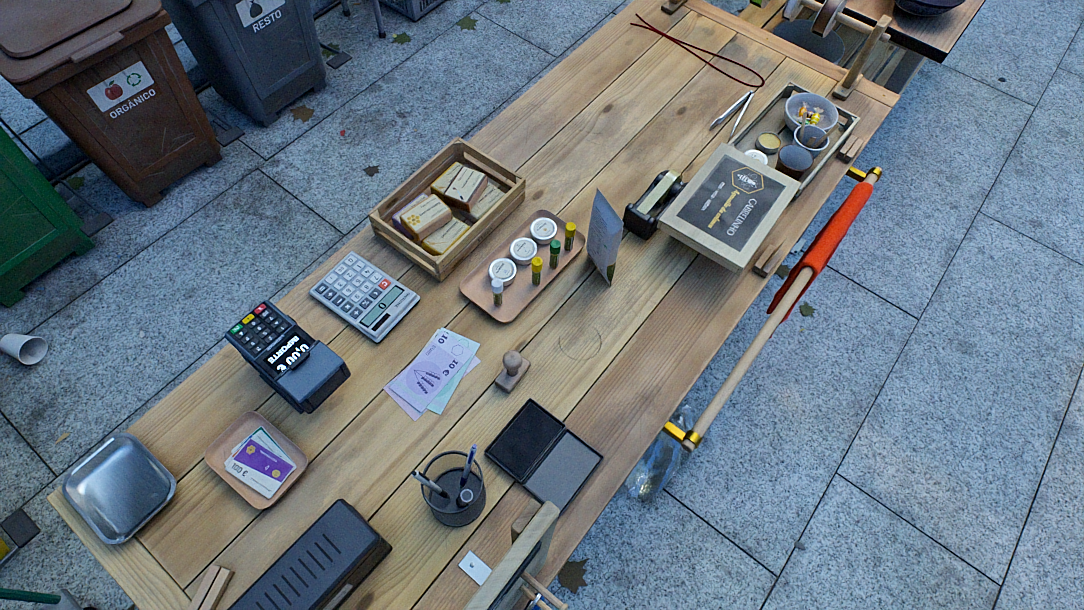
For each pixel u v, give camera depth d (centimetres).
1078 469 176.4
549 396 98.6
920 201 224.2
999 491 172.7
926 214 221.3
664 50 140.9
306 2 213.0
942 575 161.4
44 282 197.4
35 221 182.3
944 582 160.6
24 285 191.3
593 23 269.1
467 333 103.8
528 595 69.9
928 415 183.3
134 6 171.4
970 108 249.1
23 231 181.1
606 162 123.6
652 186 115.5
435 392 98.1
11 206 174.2
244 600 74.1
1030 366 192.3
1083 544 166.2
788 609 156.4
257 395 97.3
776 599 157.5
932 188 227.4
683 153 125.3
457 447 94.1
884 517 168.3
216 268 201.8
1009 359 193.3
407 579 84.8
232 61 203.6
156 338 188.8
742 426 180.1
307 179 221.2
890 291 204.6
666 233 115.3
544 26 267.1
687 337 104.5
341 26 263.3
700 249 104.3
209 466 91.7
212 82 228.7
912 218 220.2
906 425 181.6
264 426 94.7
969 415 183.7
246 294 197.3
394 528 88.1
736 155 113.3
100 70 171.6
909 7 137.4
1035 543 166.0
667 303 107.7
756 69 138.6
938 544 165.2
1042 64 263.9
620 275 110.4
